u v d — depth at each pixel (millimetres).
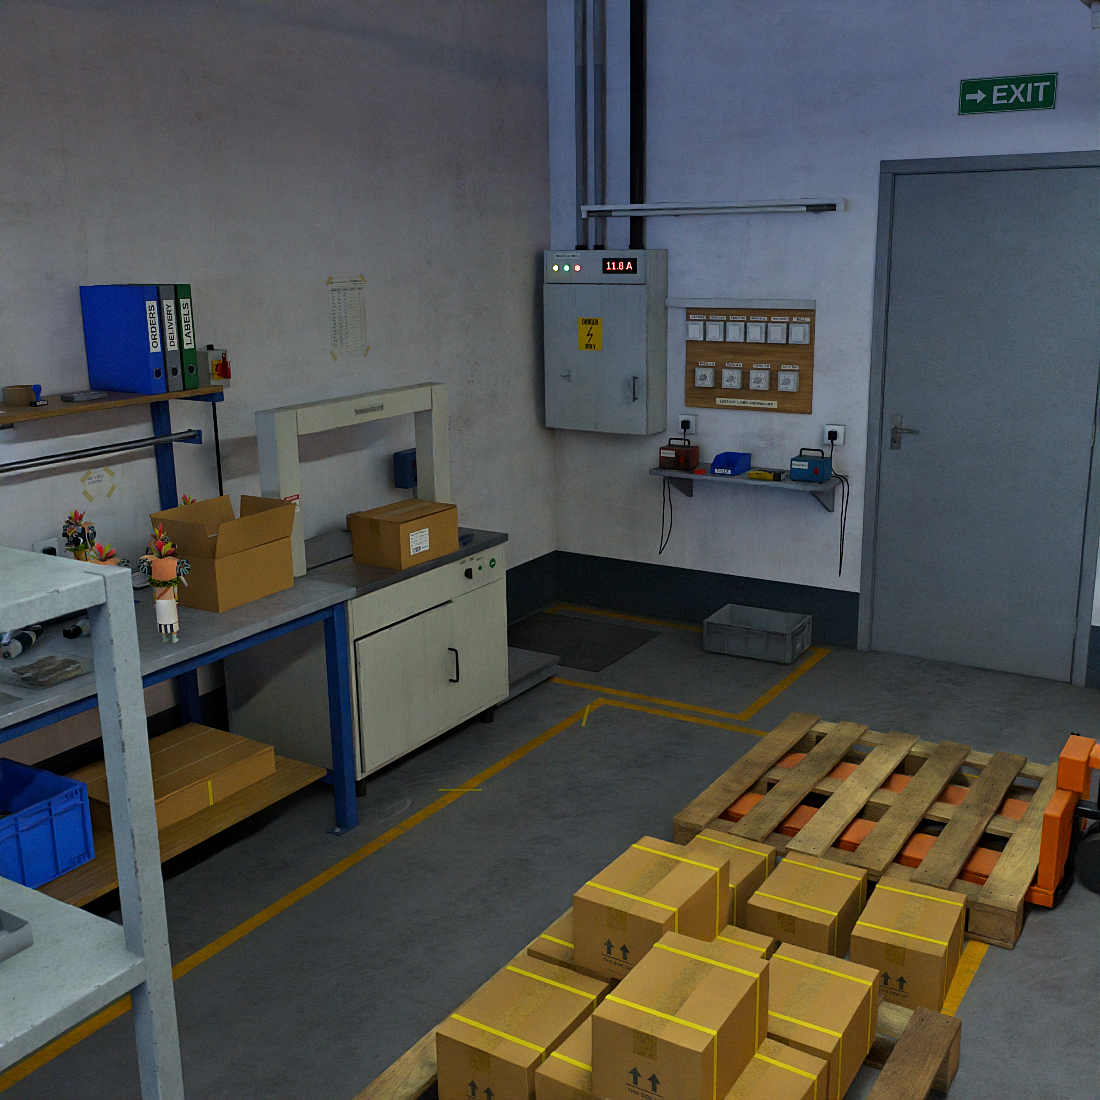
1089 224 4721
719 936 2791
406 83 4958
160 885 1434
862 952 3025
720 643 5558
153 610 3601
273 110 4372
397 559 4187
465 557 4482
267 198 4396
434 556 4330
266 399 4507
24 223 3603
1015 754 4457
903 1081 2559
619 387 5726
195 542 3533
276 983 3152
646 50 5518
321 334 4711
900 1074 2581
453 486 5550
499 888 3593
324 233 4661
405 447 5225
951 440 5174
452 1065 2469
